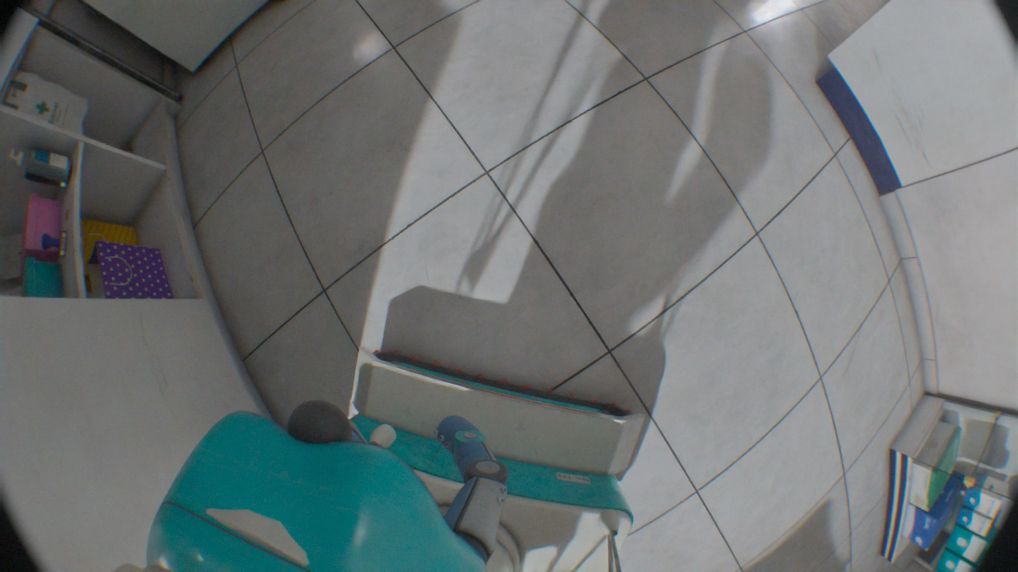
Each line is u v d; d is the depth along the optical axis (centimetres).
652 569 58.1
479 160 65.3
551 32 66.1
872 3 60.4
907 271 55.5
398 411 50.3
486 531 7.8
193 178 70.5
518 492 39.5
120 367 29.2
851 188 59.7
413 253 65.1
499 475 10.8
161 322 42.7
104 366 25.9
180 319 48.0
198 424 40.0
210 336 54.4
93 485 13.6
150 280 52.4
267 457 5.1
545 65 65.7
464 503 8.9
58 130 21.2
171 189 60.4
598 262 63.0
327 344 65.2
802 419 57.9
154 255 56.7
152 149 61.9
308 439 6.3
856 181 59.6
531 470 46.3
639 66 64.5
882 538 48.5
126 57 46.9
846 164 60.1
